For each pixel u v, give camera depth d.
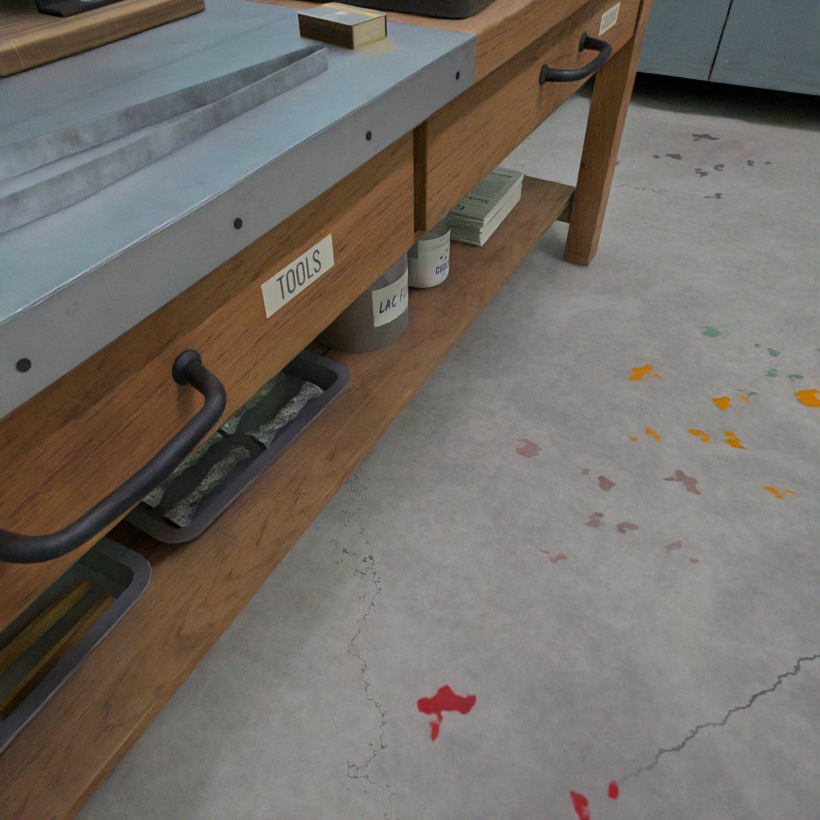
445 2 0.494
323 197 0.420
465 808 0.605
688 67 1.716
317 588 0.768
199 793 0.617
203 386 0.342
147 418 0.347
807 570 0.778
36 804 0.499
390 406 0.805
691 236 1.337
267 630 0.732
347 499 0.863
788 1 1.541
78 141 0.326
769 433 0.938
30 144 0.309
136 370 0.329
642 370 1.038
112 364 0.314
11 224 0.272
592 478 0.883
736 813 0.600
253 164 0.317
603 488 0.870
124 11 0.462
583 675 0.691
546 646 0.714
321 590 0.767
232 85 0.380
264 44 0.457
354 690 0.682
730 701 0.671
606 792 0.613
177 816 0.604
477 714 0.664
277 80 0.379
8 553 0.270
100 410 0.317
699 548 0.801
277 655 0.711
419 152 0.529
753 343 1.086
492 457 0.912
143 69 0.421
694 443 0.926
